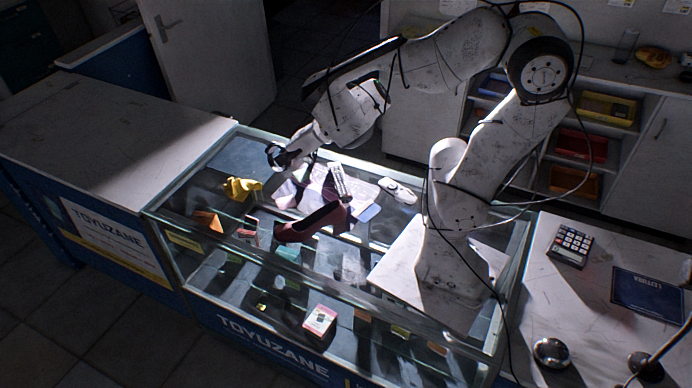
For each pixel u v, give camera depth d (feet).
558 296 3.830
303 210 4.709
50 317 7.454
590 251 4.158
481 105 9.133
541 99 2.462
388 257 4.159
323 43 14.368
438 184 3.163
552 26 2.439
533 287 3.906
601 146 8.105
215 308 5.783
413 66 2.661
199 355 6.842
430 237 3.599
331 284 4.060
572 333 3.581
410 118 8.795
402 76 2.714
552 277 3.972
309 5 16.723
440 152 3.334
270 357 6.027
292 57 13.771
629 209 7.817
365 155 10.155
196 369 6.683
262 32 10.603
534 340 3.553
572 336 3.563
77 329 7.266
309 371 5.625
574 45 7.418
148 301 7.592
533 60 2.305
